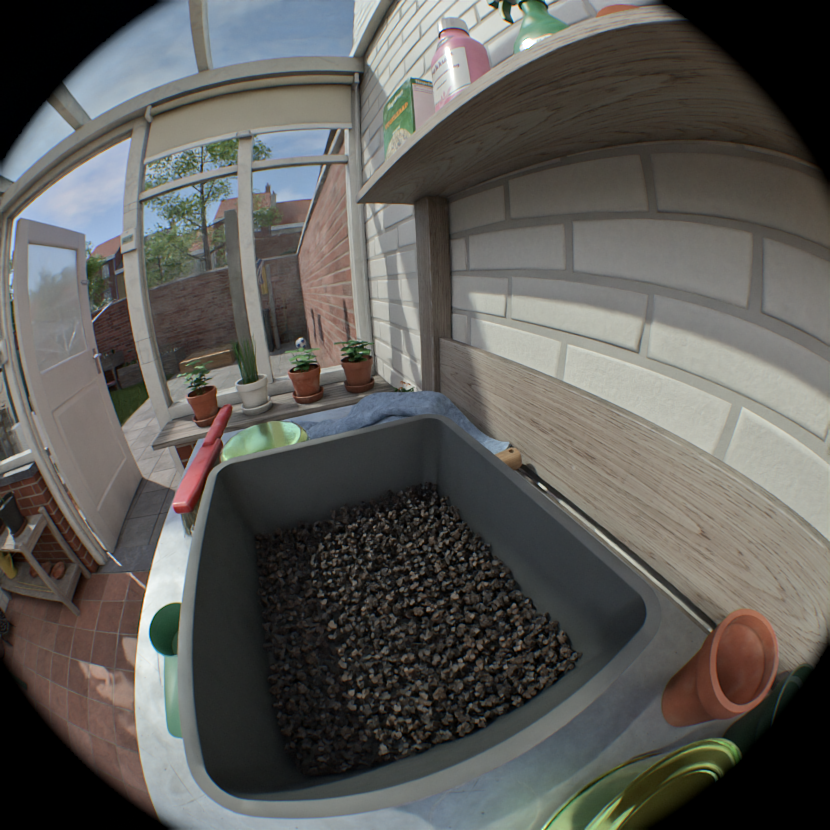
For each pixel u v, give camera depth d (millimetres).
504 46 181
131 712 288
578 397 295
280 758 81
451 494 321
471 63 170
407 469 345
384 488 340
